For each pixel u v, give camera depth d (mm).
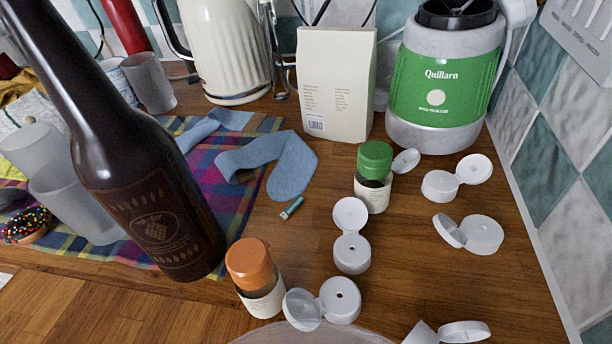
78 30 834
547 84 318
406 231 348
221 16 490
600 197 236
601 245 233
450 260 316
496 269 303
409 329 275
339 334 280
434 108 371
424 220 355
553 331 259
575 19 265
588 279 244
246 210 402
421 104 377
